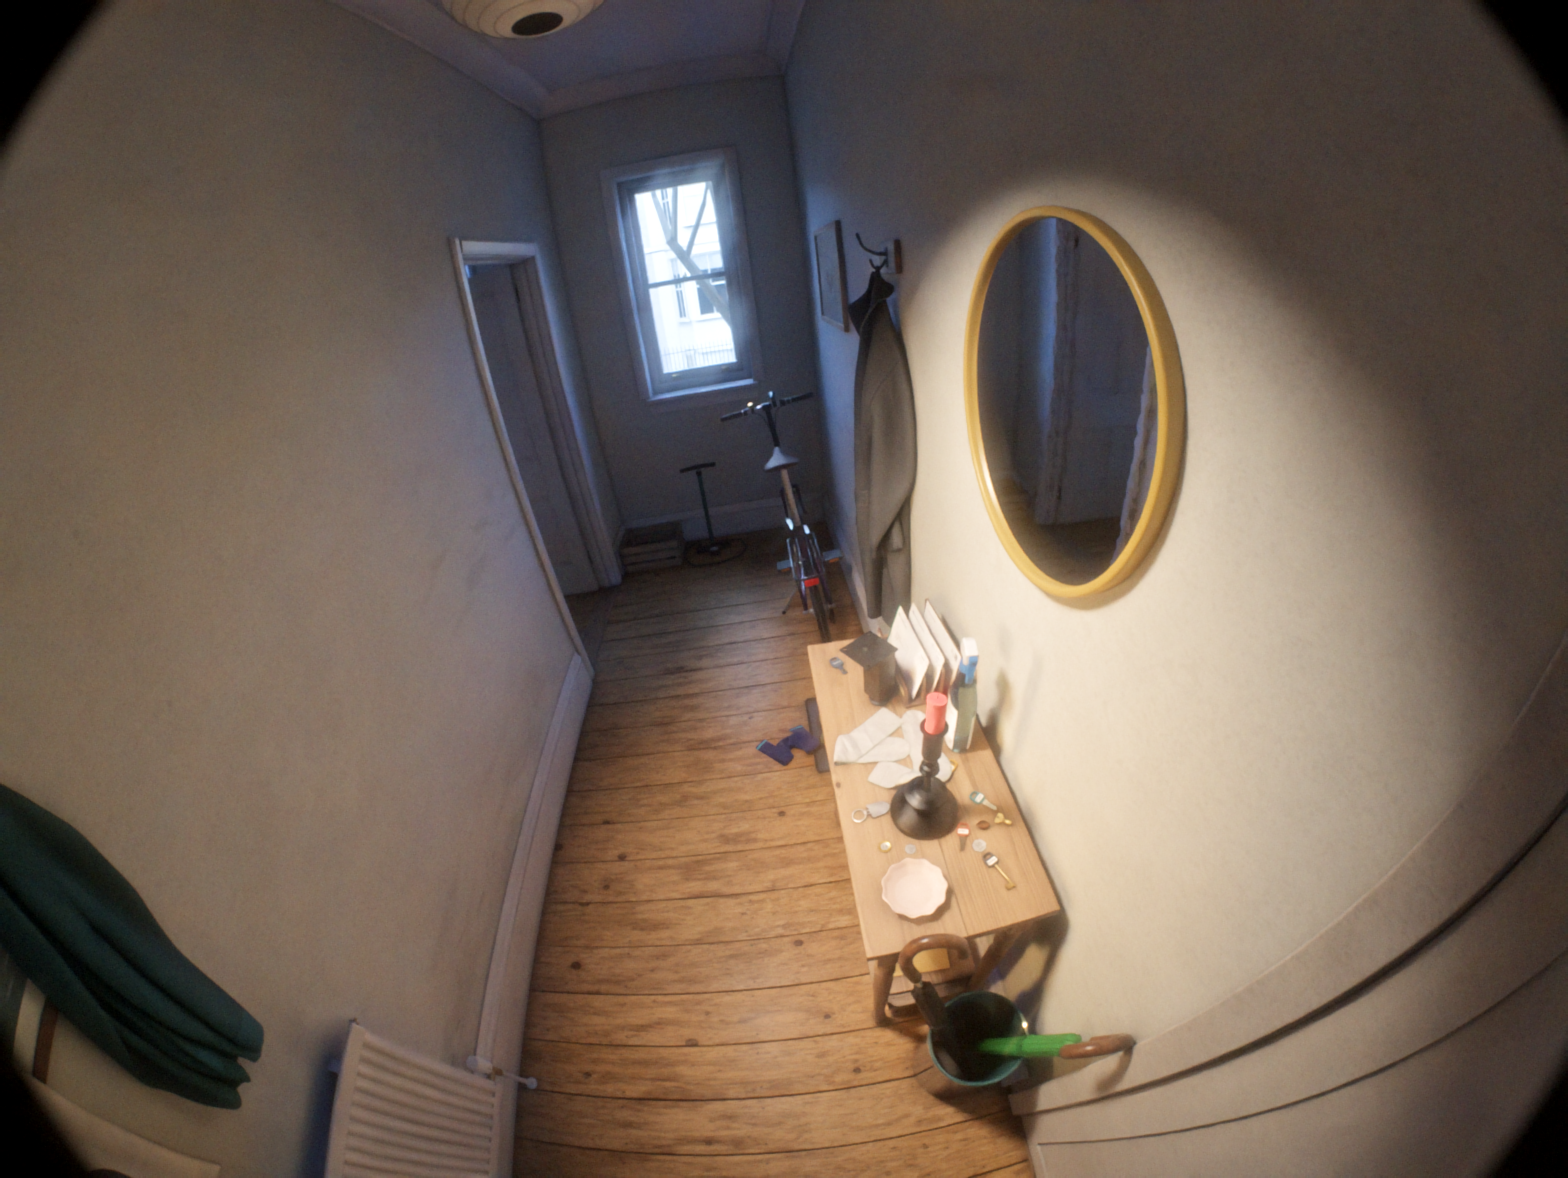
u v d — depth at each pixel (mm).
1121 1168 444
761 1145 926
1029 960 921
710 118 2247
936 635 1242
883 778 1018
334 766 852
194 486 543
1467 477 139
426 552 1345
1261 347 302
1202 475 415
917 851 876
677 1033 1213
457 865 1208
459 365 1564
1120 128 357
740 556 3445
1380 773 221
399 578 1204
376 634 1082
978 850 855
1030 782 916
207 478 575
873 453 1441
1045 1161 719
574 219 2478
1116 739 622
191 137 296
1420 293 137
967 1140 871
